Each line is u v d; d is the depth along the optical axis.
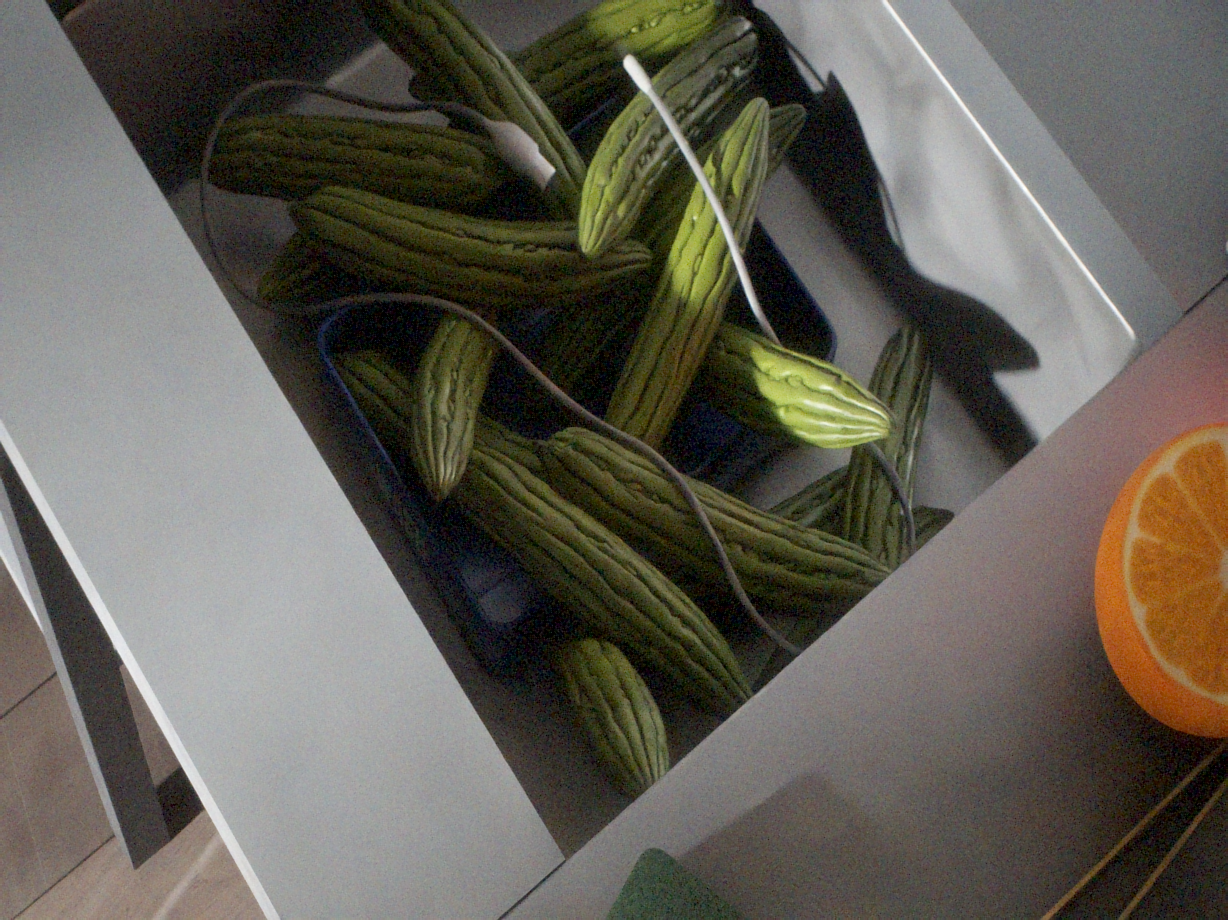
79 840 1.788
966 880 0.819
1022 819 0.827
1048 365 1.005
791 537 0.966
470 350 1.004
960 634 0.850
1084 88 0.930
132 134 1.063
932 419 1.085
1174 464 0.789
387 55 1.148
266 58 1.094
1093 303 0.951
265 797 0.825
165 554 0.856
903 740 0.836
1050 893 0.818
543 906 0.813
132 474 0.867
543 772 1.024
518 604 1.047
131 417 0.874
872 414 0.952
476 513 0.987
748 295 1.006
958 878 0.819
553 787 1.022
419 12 1.035
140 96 1.048
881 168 1.056
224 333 0.887
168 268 0.896
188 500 0.863
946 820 0.826
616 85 1.083
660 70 1.109
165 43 1.034
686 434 1.077
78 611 1.437
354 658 0.843
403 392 1.040
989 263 1.010
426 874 0.817
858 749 0.835
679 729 1.032
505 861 0.819
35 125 0.917
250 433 0.873
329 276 1.072
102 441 0.871
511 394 1.083
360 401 1.043
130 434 0.872
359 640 0.846
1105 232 0.920
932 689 0.843
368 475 1.059
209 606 0.849
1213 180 0.917
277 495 0.865
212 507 0.863
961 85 0.964
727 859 0.820
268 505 0.863
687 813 0.826
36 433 0.872
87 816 1.795
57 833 1.790
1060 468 0.873
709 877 0.818
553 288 1.018
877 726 0.838
